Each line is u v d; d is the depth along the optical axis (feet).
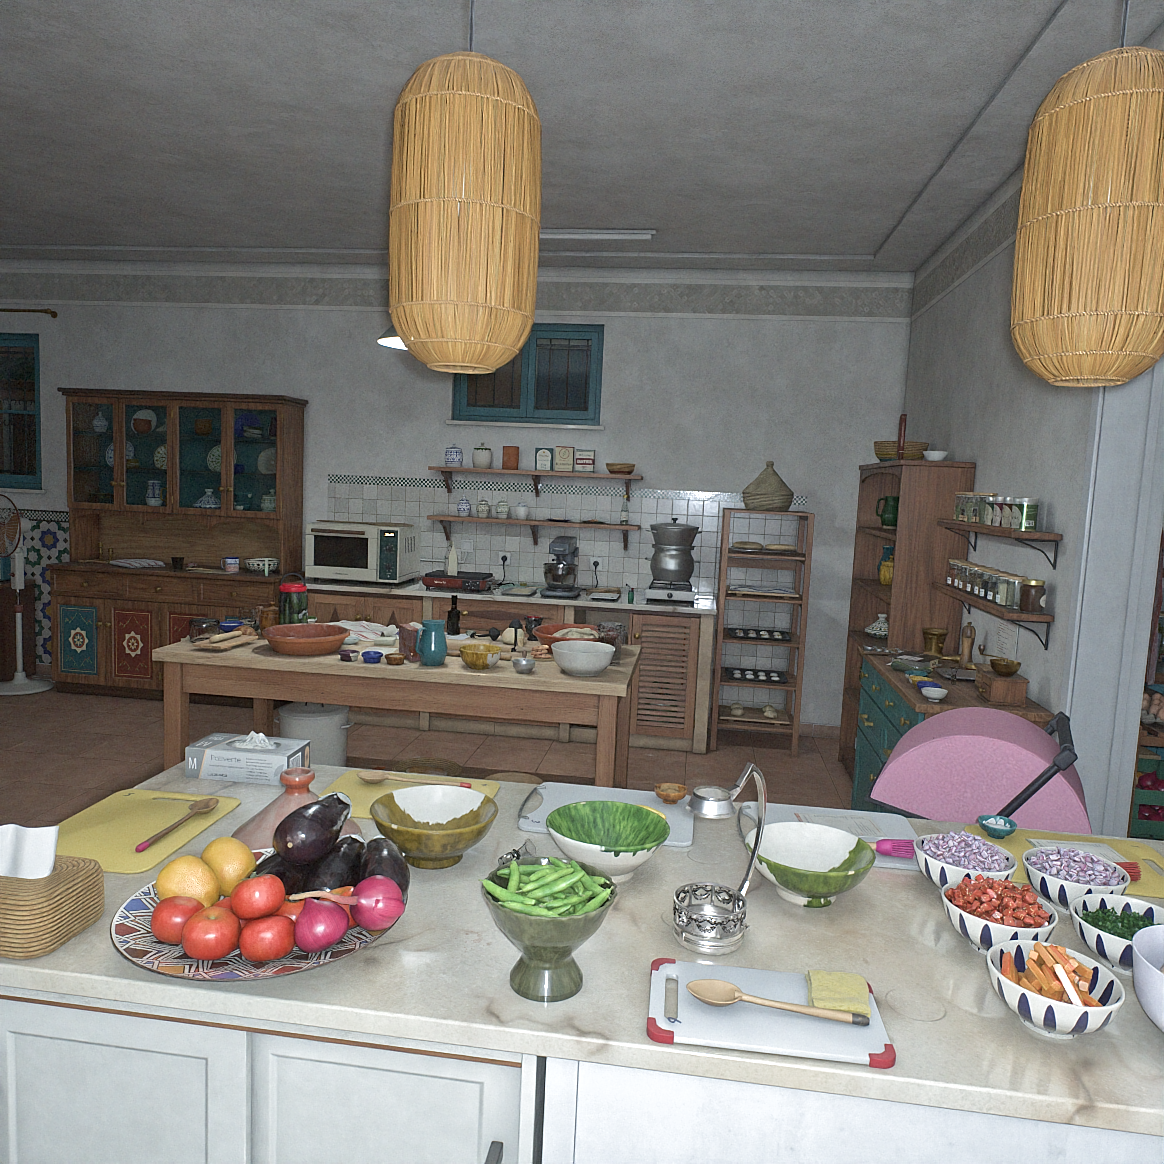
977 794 7.202
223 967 3.492
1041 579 10.402
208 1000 3.518
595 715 11.057
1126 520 9.112
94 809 5.249
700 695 17.310
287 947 3.571
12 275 20.474
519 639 12.949
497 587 18.864
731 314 18.429
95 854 4.651
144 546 20.668
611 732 10.977
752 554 17.351
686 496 18.923
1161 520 9.086
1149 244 3.502
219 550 20.429
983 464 12.803
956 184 12.798
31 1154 3.798
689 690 17.336
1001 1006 3.658
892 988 3.755
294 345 19.754
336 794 4.448
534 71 10.038
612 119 11.262
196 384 20.149
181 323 20.054
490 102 3.822
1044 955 3.567
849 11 8.493
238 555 20.379
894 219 14.798
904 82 9.895
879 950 4.064
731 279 18.373
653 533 17.833
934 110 10.574
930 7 8.360
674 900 4.063
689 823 5.425
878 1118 3.238
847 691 16.873
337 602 18.124
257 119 11.787
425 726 18.127
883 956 4.013
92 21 9.357
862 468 16.389
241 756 5.840
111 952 3.757
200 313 19.972
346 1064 3.629
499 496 19.462
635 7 8.596
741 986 3.662
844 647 18.803
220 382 20.069
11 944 3.652
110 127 12.307
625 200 14.449
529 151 3.984
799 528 18.557
